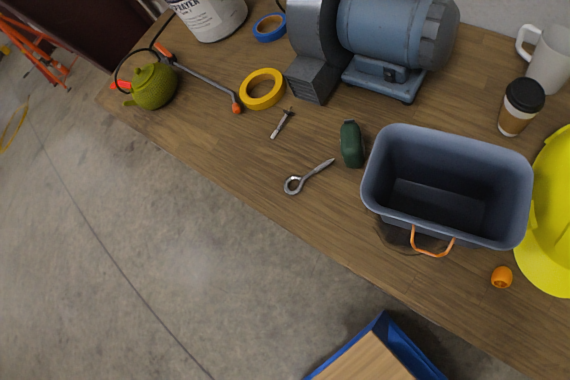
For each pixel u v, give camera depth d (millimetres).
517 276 358
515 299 349
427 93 518
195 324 1537
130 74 988
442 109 496
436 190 450
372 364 373
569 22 376
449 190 437
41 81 4495
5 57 9556
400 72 481
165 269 1746
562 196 277
